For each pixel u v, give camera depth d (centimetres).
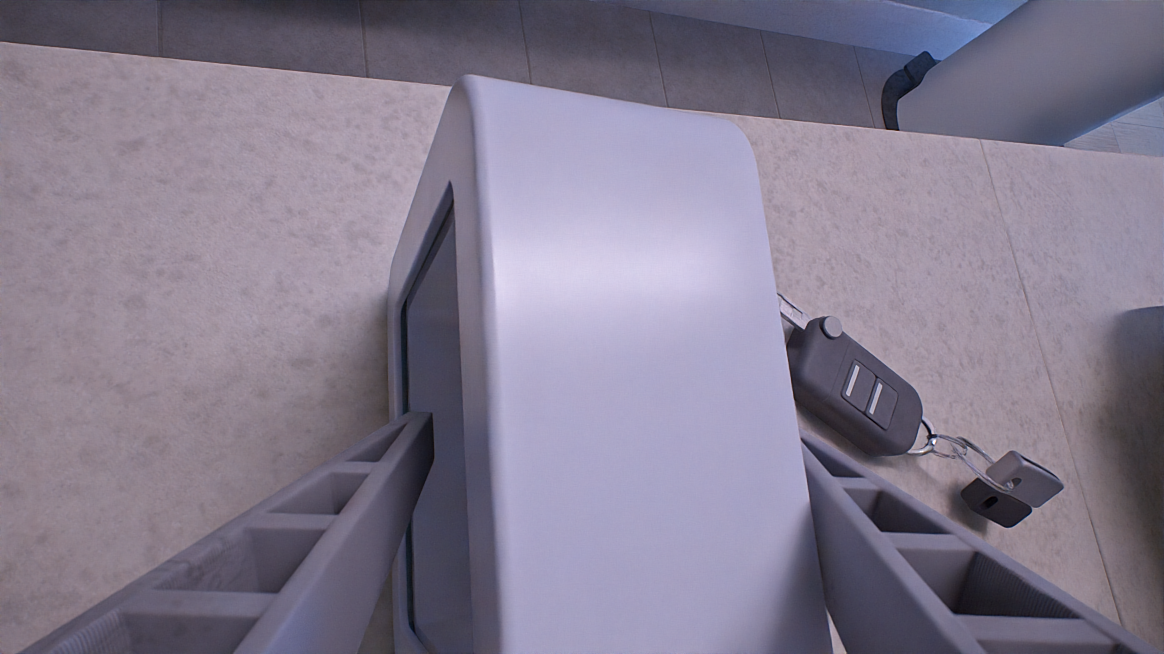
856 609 8.0
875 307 26.7
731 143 10.4
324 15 117.8
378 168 19.7
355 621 7.9
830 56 171.4
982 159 32.1
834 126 28.3
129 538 15.2
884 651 7.2
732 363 9.3
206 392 16.5
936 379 27.1
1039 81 141.3
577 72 137.3
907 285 27.7
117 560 15.0
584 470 8.1
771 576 8.8
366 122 19.9
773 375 9.6
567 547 7.7
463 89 9.3
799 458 9.4
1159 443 32.3
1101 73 132.9
